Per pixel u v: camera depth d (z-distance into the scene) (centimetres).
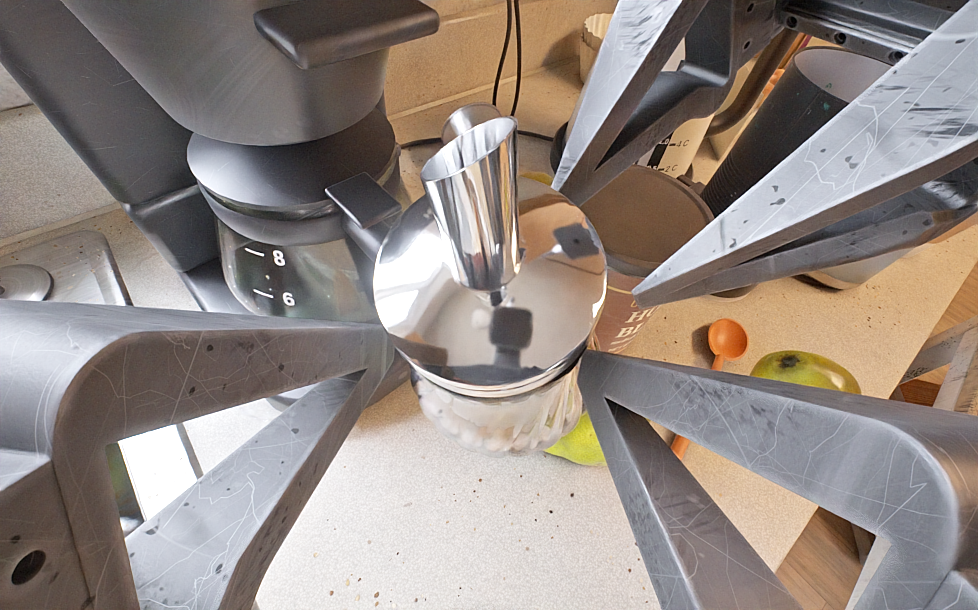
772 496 31.0
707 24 12.0
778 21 12.2
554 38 63.4
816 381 29.1
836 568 111.4
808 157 7.8
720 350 37.8
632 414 8.6
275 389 5.6
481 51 56.4
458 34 52.4
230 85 14.0
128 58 13.7
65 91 20.8
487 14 53.1
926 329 42.1
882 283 45.3
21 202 36.5
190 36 12.3
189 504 6.0
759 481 31.6
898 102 7.0
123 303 34.8
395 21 11.9
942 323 166.4
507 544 27.6
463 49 54.4
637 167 29.7
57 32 19.3
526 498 29.4
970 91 6.4
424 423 31.8
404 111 55.3
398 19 12.0
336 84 15.7
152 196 26.8
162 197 27.5
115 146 23.7
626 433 8.1
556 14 60.3
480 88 60.8
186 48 12.7
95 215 40.5
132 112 23.2
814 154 7.7
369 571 26.0
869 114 7.2
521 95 61.2
